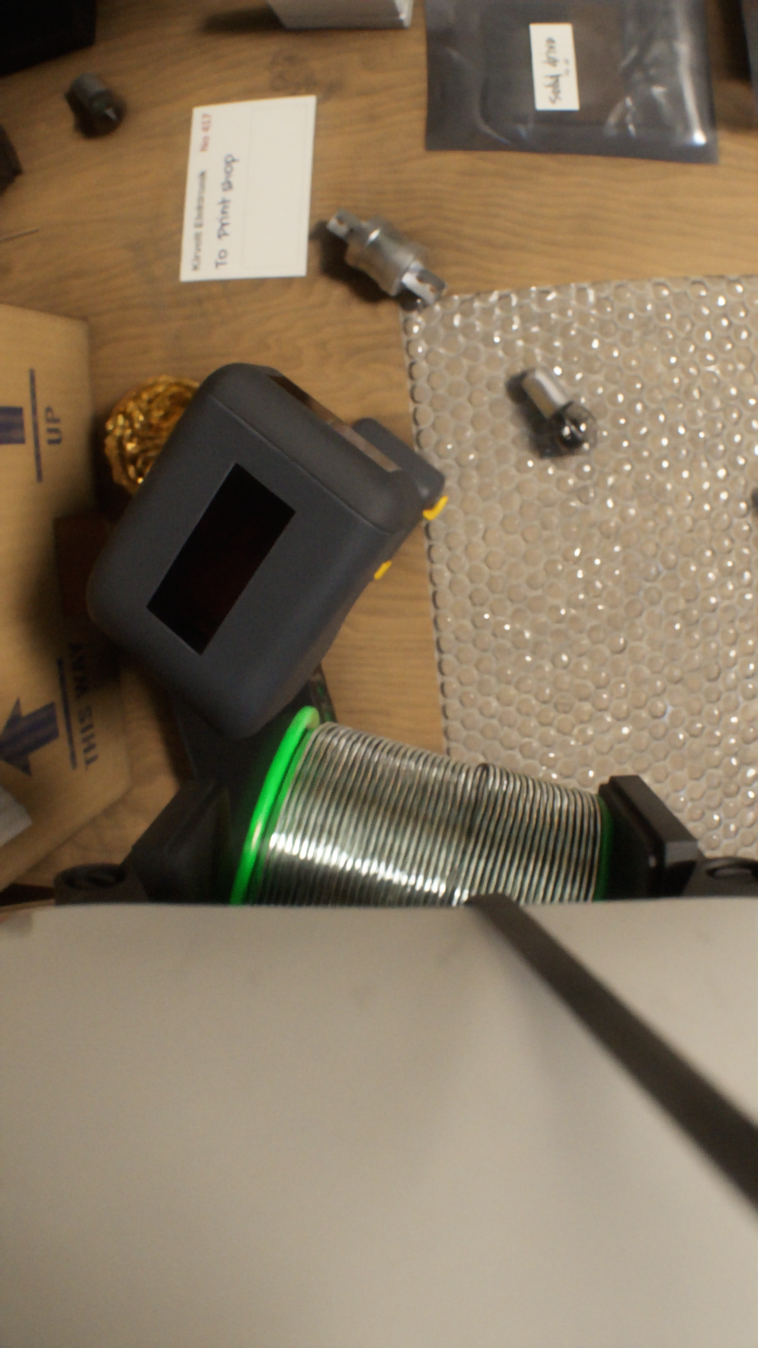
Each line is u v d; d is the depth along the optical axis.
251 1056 0.059
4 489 0.391
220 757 0.473
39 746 0.417
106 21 0.423
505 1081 0.055
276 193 0.428
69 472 0.449
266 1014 0.065
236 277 0.442
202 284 0.448
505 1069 0.056
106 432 0.476
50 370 0.427
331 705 0.479
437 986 0.070
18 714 0.401
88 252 0.457
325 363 0.445
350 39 0.402
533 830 0.145
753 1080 0.053
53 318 0.427
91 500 0.472
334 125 0.416
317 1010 0.066
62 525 0.441
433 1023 0.063
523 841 0.143
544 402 0.409
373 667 0.473
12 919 0.089
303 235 0.430
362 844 0.142
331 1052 0.059
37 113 0.444
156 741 0.509
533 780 0.158
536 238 0.409
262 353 0.450
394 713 0.476
